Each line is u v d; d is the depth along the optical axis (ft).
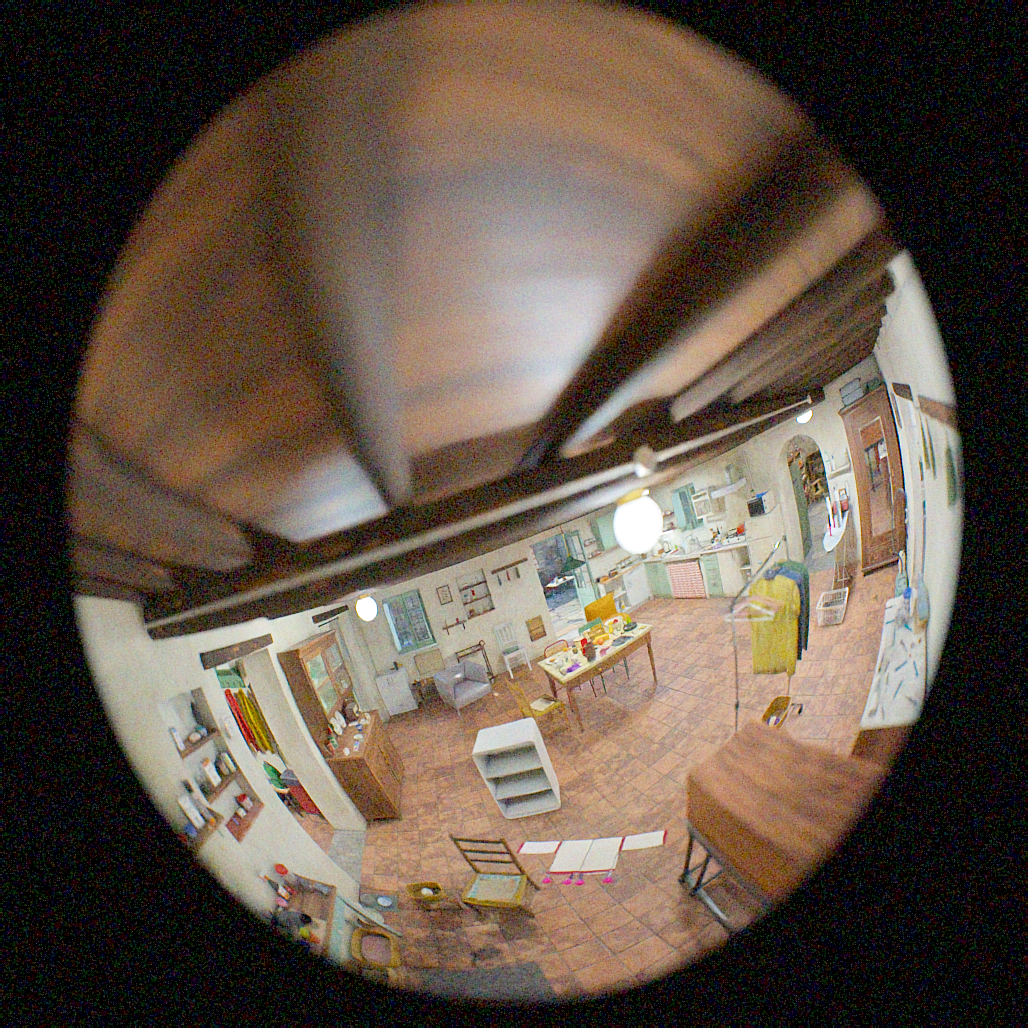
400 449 1.674
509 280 1.076
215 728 2.279
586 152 0.527
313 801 5.263
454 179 0.563
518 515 3.083
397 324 1.079
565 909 2.120
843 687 2.766
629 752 7.890
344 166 0.248
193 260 0.206
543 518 3.196
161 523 0.731
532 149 0.508
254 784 2.330
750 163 0.324
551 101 0.324
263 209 0.231
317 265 0.432
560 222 0.832
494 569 21.661
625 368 1.829
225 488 1.386
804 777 0.705
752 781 1.379
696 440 3.803
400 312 1.024
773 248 0.603
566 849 4.471
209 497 1.321
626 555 24.301
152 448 0.535
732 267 0.867
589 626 14.641
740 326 1.914
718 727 6.488
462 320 1.221
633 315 1.558
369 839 5.056
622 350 1.801
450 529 2.817
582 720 11.257
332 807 5.464
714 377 2.725
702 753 5.858
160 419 0.502
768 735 1.832
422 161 0.463
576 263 1.067
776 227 0.503
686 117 0.260
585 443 4.408
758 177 0.379
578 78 0.218
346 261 0.470
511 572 21.911
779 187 0.311
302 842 2.238
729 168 0.424
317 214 0.316
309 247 0.377
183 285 0.233
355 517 3.542
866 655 2.430
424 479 3.238
